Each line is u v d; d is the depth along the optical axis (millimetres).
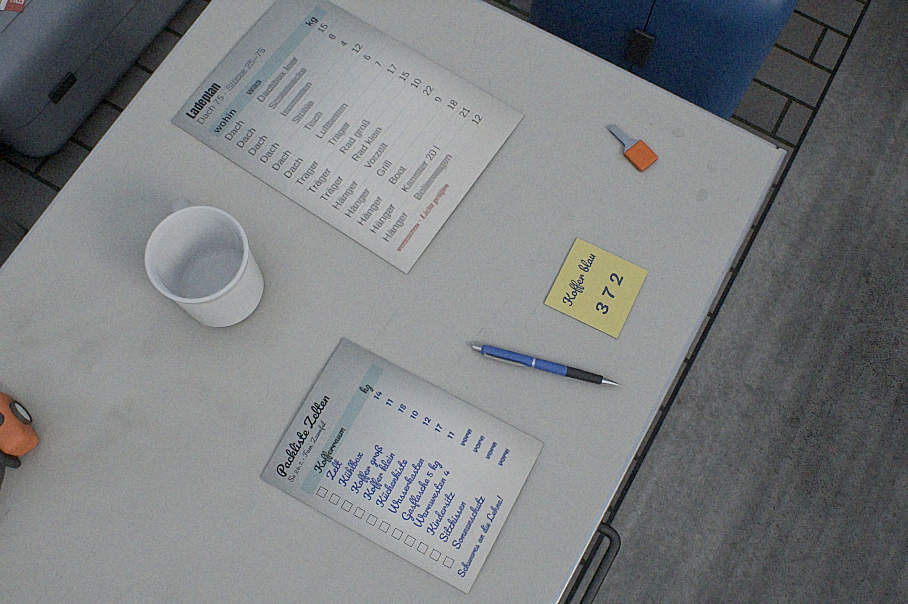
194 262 813
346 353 796
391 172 853
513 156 863
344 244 832
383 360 795
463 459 766
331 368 791
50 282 818
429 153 860
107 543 743
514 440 773
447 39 905
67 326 804
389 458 765
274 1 919
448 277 822
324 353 798
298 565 739
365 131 867
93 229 835
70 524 748
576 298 815
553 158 863
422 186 848
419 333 805
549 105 882
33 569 736
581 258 828
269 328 805
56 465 764
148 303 812
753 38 896
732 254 833
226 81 884
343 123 869
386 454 766
